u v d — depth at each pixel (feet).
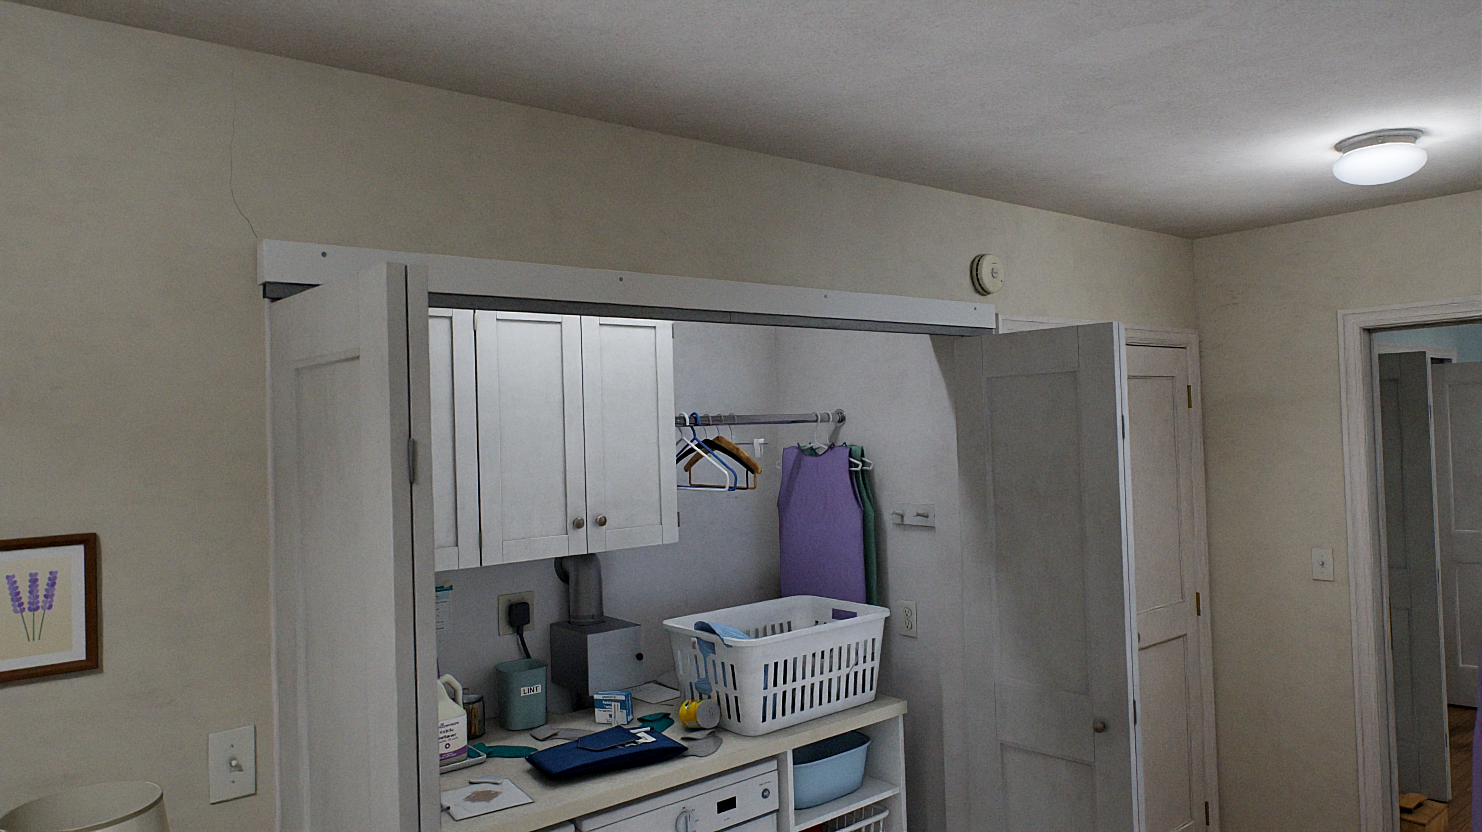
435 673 4.345
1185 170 8.911
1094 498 8.184
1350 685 11.109
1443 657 13.978
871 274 8.668
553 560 9.898
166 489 5.163
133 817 4.316
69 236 4.936
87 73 5.011
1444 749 13.857
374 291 4.365
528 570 9.719
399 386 4.295
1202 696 12.172
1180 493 12.052
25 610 4.746
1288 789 11.645
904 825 9.498
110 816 4.735
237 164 5.441
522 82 6.143
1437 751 13.911
